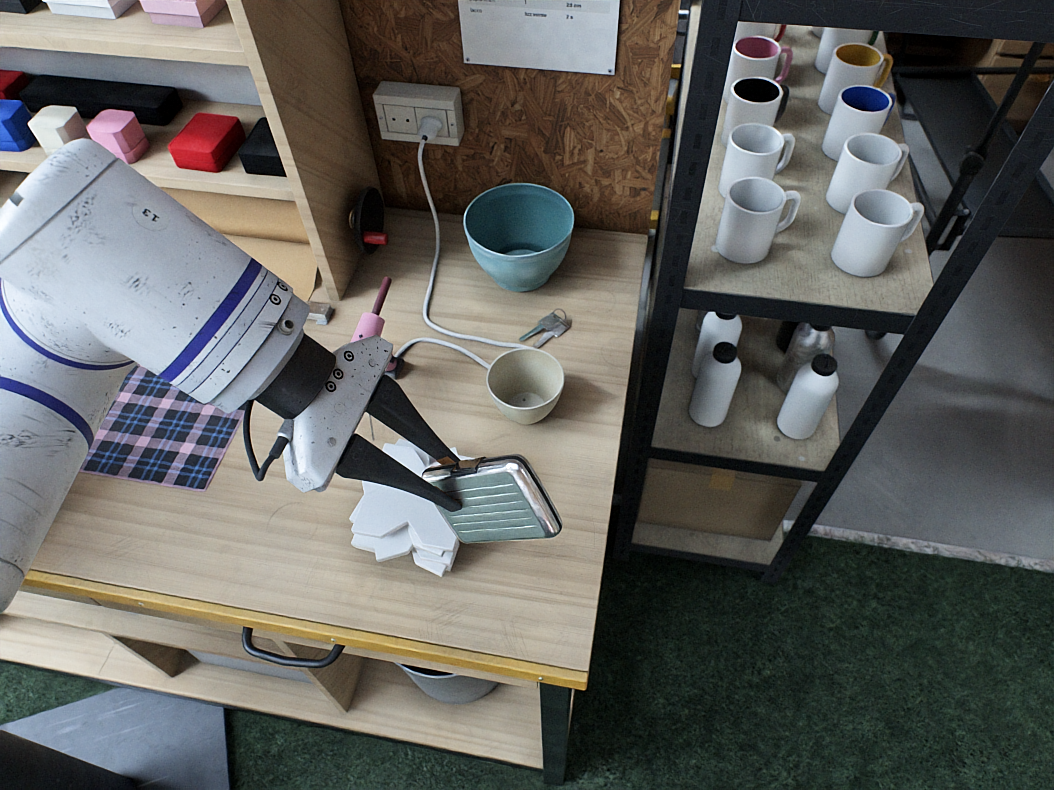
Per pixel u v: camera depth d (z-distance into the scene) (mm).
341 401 522
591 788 1503
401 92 1040
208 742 1552
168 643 1256
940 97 2197
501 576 843
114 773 1460
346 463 519
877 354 2188
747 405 1443
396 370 1016
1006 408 2060
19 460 442
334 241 1062
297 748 1563
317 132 963
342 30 995
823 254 1087
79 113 1102
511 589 833
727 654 1664
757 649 1662
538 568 848
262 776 1532
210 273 448
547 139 1090
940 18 708
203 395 474
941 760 1524
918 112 2125
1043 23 695
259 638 1257
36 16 867
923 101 2186
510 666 782
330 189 1025
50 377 472
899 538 1825
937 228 1802
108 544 877
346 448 530
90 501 913
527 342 1057
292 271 1134
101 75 1133
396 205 1248
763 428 1409
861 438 1247
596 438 955
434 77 1044
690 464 1549
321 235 1017
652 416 1308
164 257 432
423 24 984
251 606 827
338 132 1026
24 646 1548
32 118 1021
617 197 1150
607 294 1112
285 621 816
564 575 842
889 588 1748
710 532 1736
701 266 1076
